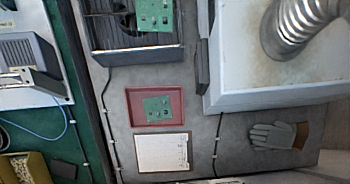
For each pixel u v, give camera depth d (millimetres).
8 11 394
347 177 497
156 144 567
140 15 388
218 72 300
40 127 494
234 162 611
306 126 577
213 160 594
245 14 261
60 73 434
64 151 522
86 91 499
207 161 603
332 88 338
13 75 355
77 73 461
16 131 494
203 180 638
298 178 538
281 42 252
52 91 404
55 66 418
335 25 274
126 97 493
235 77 290
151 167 593
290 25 225
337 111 1073
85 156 531
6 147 505
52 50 414
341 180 457
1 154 494
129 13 390
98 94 510
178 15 397
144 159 581
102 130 994
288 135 571
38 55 378
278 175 600
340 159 774
